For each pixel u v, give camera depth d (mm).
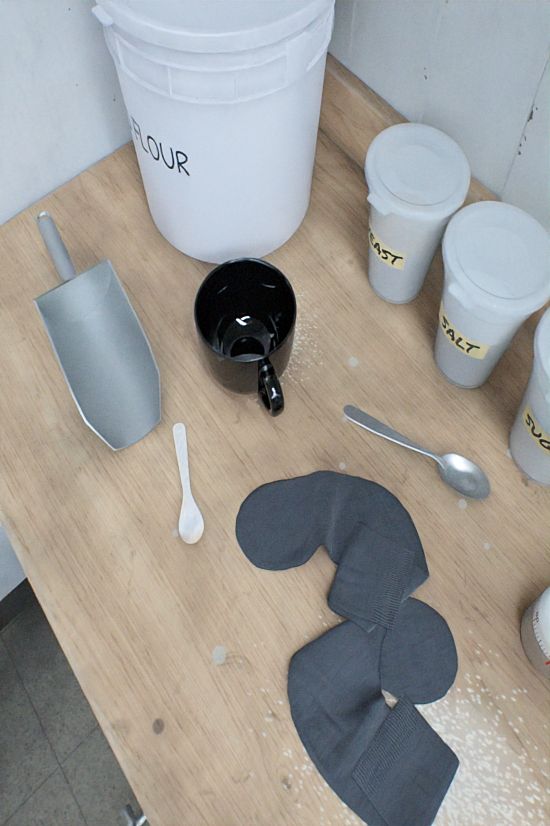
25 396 713
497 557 631
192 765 544
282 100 649
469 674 580
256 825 523
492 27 647
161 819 525
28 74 784
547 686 575
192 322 763
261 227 771
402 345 750
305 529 638
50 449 683
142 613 603
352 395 718
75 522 645
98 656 585
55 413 704
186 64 593
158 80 620
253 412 706
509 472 675
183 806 529
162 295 782
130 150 905
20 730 1367
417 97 776
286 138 692
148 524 645
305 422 701
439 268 807
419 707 566
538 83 636
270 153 692
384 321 767
